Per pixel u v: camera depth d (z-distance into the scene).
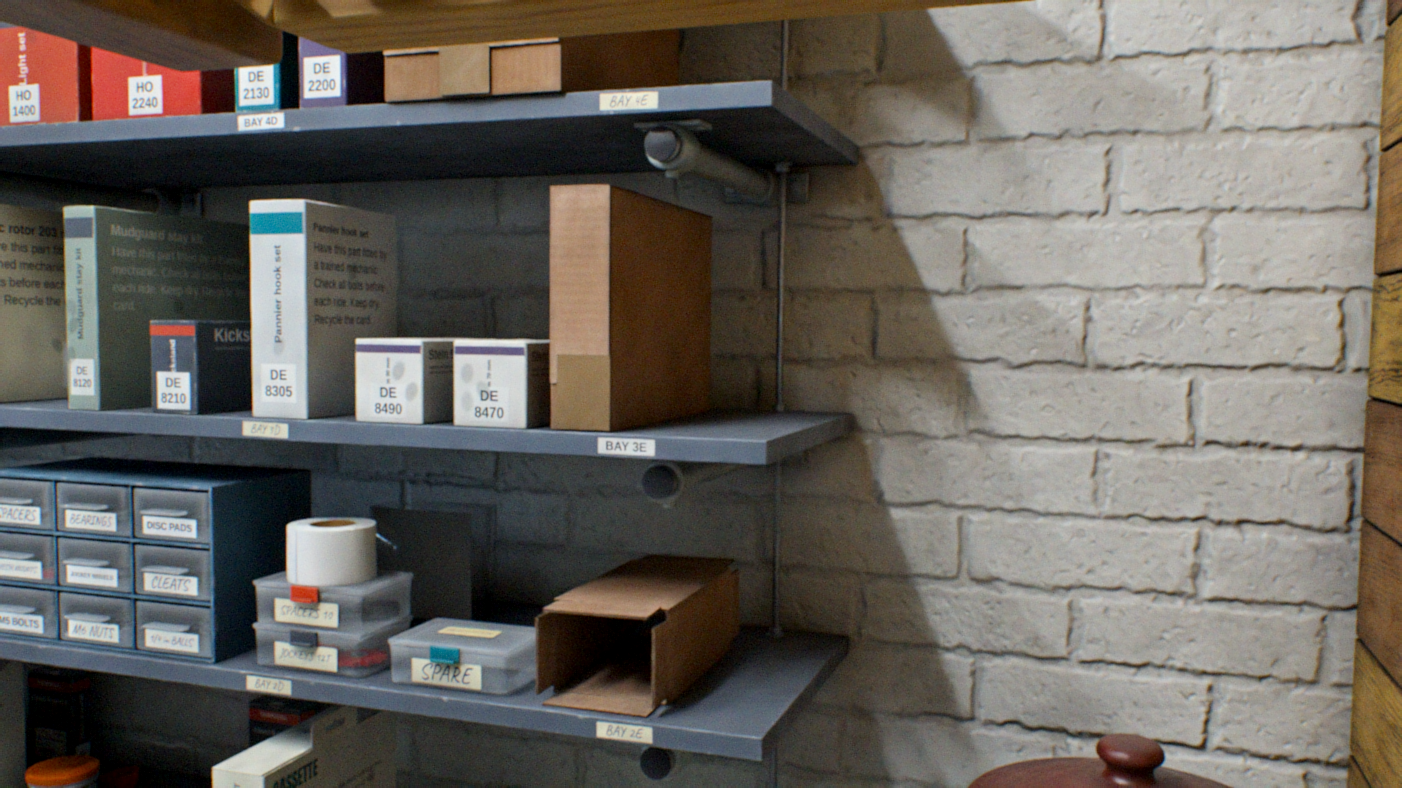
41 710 1.558
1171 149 1.128
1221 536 1.134
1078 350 1.166
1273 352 1.110
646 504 1.328
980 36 1.181
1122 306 1.151
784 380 1.267
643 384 1.044
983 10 1.178
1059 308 1.170
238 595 1.152
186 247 1.246
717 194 1.279
